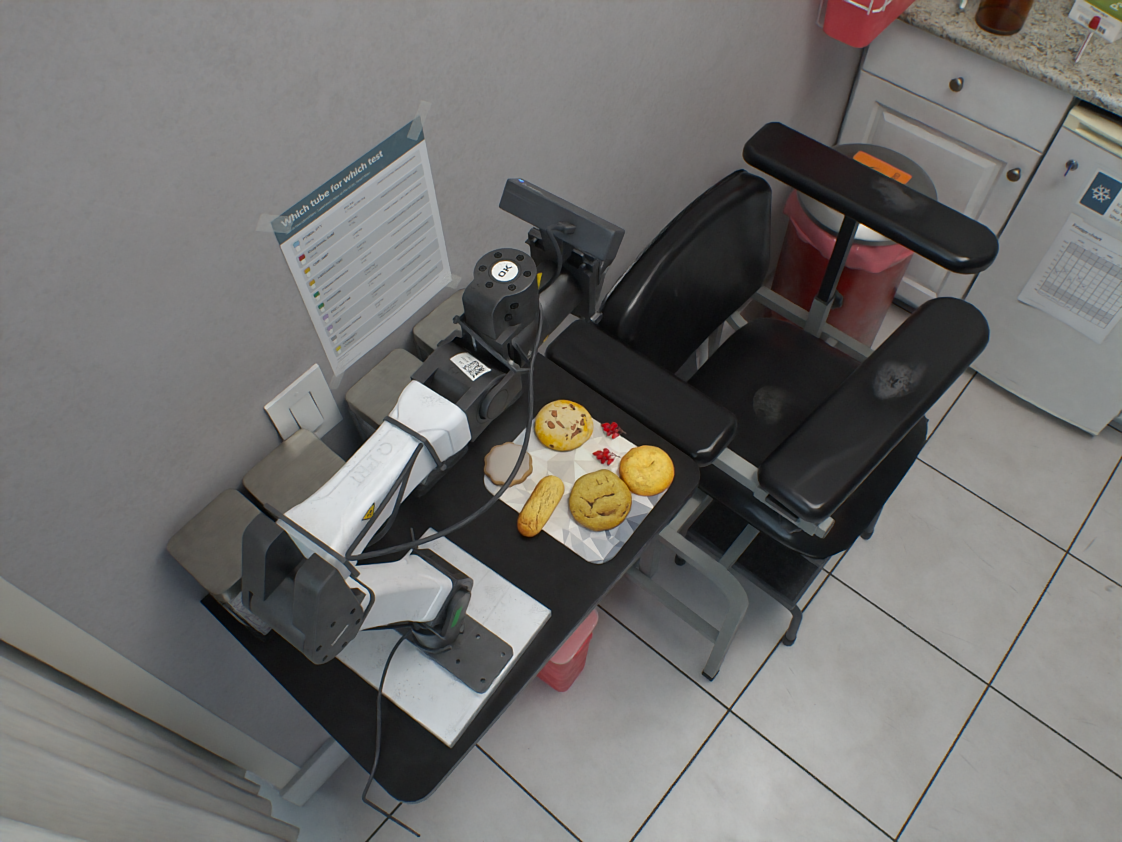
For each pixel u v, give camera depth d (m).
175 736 1.349
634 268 1.419
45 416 0.801
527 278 0.773
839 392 1.314
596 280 0.878
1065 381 2.185
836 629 2.047
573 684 1.995
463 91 1.006
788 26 1.609
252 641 1.129
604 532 1.196
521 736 1.936
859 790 1.858
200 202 0.805
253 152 0.820
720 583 1.562
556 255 0.789
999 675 1.978
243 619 1.145
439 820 1.848
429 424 0.771
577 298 0.875
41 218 0.690
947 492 2.228
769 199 1.584
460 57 0.969
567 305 0.865
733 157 1.757
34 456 0.816
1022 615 2.051
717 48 1.438
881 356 1.344
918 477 2.253
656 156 1.486
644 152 1.443
